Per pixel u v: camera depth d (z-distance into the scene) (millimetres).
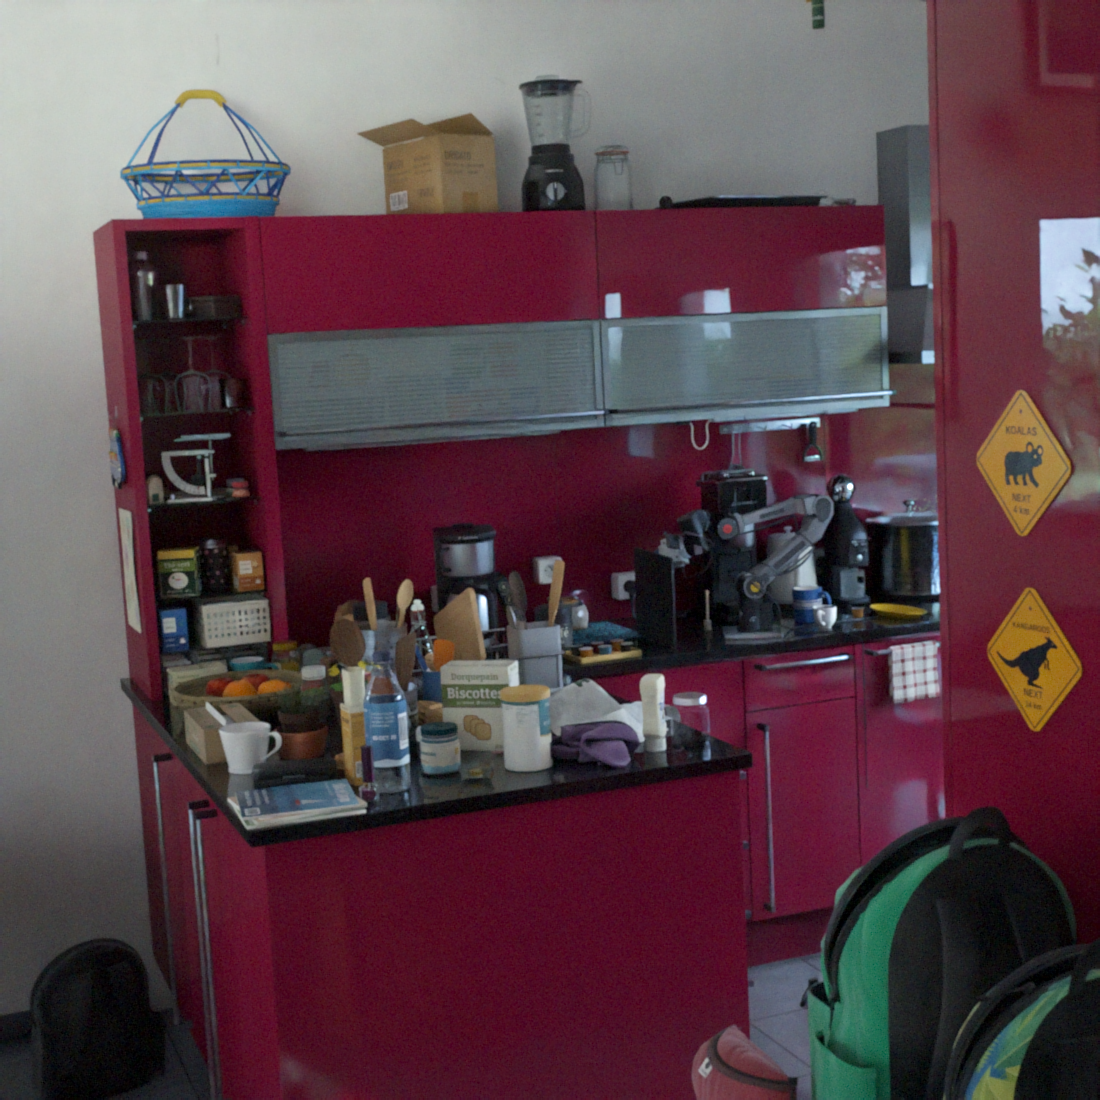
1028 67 2027
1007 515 2139
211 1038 3402
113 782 4350
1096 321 1957
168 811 3903
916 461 5184
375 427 4106
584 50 4652
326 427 4452
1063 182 1988
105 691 4320
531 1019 3102
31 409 4186
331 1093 2967
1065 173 1983
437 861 3002
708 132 4818
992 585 2188
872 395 4637
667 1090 3226
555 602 3879
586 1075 3156
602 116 4690
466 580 4332
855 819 4537
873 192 5043
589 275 4327
